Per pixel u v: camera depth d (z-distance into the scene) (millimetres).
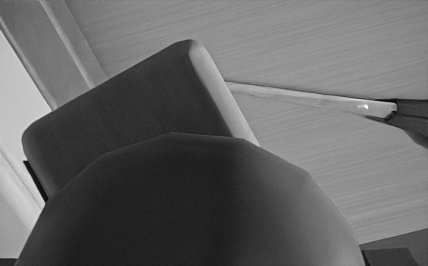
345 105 505
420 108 510
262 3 452
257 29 465
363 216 589
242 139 87
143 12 451
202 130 126
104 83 128
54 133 127
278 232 80
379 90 504
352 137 531
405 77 497
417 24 469
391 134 531
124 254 80
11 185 322
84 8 446
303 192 83
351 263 83
